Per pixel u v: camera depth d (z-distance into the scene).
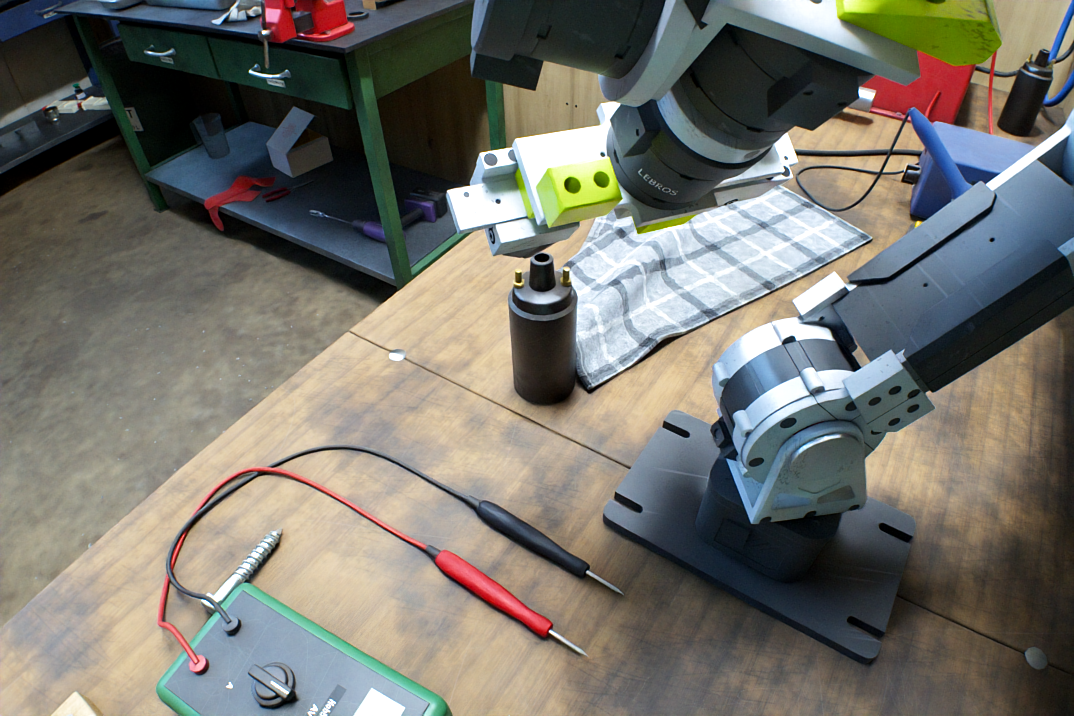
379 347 0.611
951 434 0.514
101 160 2.996
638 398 0.554
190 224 2.482
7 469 1.590
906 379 0.288
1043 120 1.005
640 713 0.368
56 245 2.423
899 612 0.405
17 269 2.310
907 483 0.480
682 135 0.233
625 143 0.249
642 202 0.285
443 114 2.139
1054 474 0.478
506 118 1.999
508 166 0.283
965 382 0.557
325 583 0.434
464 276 0.691
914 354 0.284
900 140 0.925
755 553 0.413
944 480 0.480
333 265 2.235
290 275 2.199
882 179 0.834
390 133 2.350
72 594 0.424
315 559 0.448
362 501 0.483
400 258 1.782
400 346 0.611
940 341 0.277
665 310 0.634
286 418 0.547
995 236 0.279
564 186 0.264
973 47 0.172
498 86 1.865
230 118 2.906
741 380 0.342
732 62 0.194
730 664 0.387
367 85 1.430
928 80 0.928
